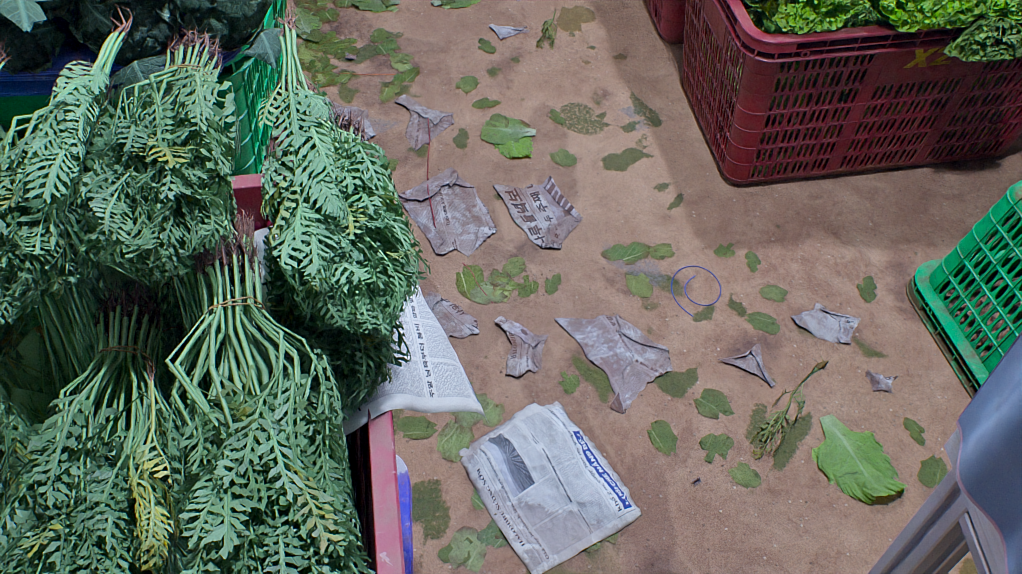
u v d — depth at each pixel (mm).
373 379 853
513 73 2252
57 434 719
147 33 1030
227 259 819
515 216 1936
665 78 2246
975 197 1996
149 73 1039
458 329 1746
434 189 1979
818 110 1828
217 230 749
